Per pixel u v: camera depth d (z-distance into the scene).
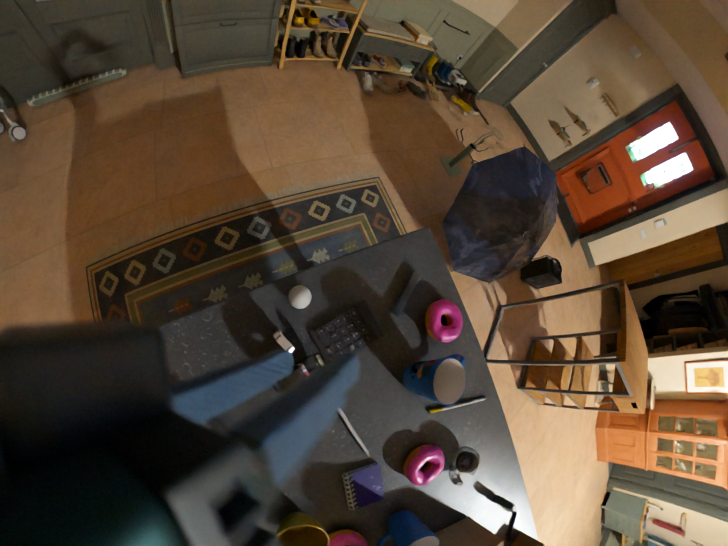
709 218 1.175
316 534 0.280
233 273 1.081
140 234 0.914
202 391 0.079
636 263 2.943
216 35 1.023
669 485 1.277
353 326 0.453
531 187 1.227
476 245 1.424
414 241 0.584
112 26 0.639
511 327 1.757
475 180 1.248
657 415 1.428
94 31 0.582
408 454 0.430
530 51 1.937
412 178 1.735
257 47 1.295
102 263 0.780
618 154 2.123
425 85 2.311
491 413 0.543
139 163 0.971
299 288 0.409
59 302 0.611
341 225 1.388
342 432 0.398
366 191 1.526
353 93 1.783
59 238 0.663
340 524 0.326
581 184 2.809
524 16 1.591
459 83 2.567
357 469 0.377
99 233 0.799
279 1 0.992
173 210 1.021
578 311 2.409
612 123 1.940
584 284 2.692
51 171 0.662
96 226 0.795
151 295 0.878
